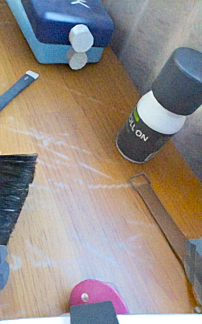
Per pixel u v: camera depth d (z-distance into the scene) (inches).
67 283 6.35
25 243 6.53
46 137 8.67
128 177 8.95
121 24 13.43
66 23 9.00
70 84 10.70
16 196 5.69
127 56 12.89
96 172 8.58
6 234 5.54
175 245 7.89
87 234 7.23
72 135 9.14
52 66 10.94
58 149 8.56
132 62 12.86
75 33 9.10
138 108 7.88
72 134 9.17
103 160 8.99
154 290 7.02
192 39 9.33
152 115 7.45
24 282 6.04
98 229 7.44
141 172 9.31
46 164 8.06
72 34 9.22
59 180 7.90
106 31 9.95
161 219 8.30
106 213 7.82
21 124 8.61
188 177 10.03
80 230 7.23
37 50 10.16
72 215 7.39
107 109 10.65
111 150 9.40
